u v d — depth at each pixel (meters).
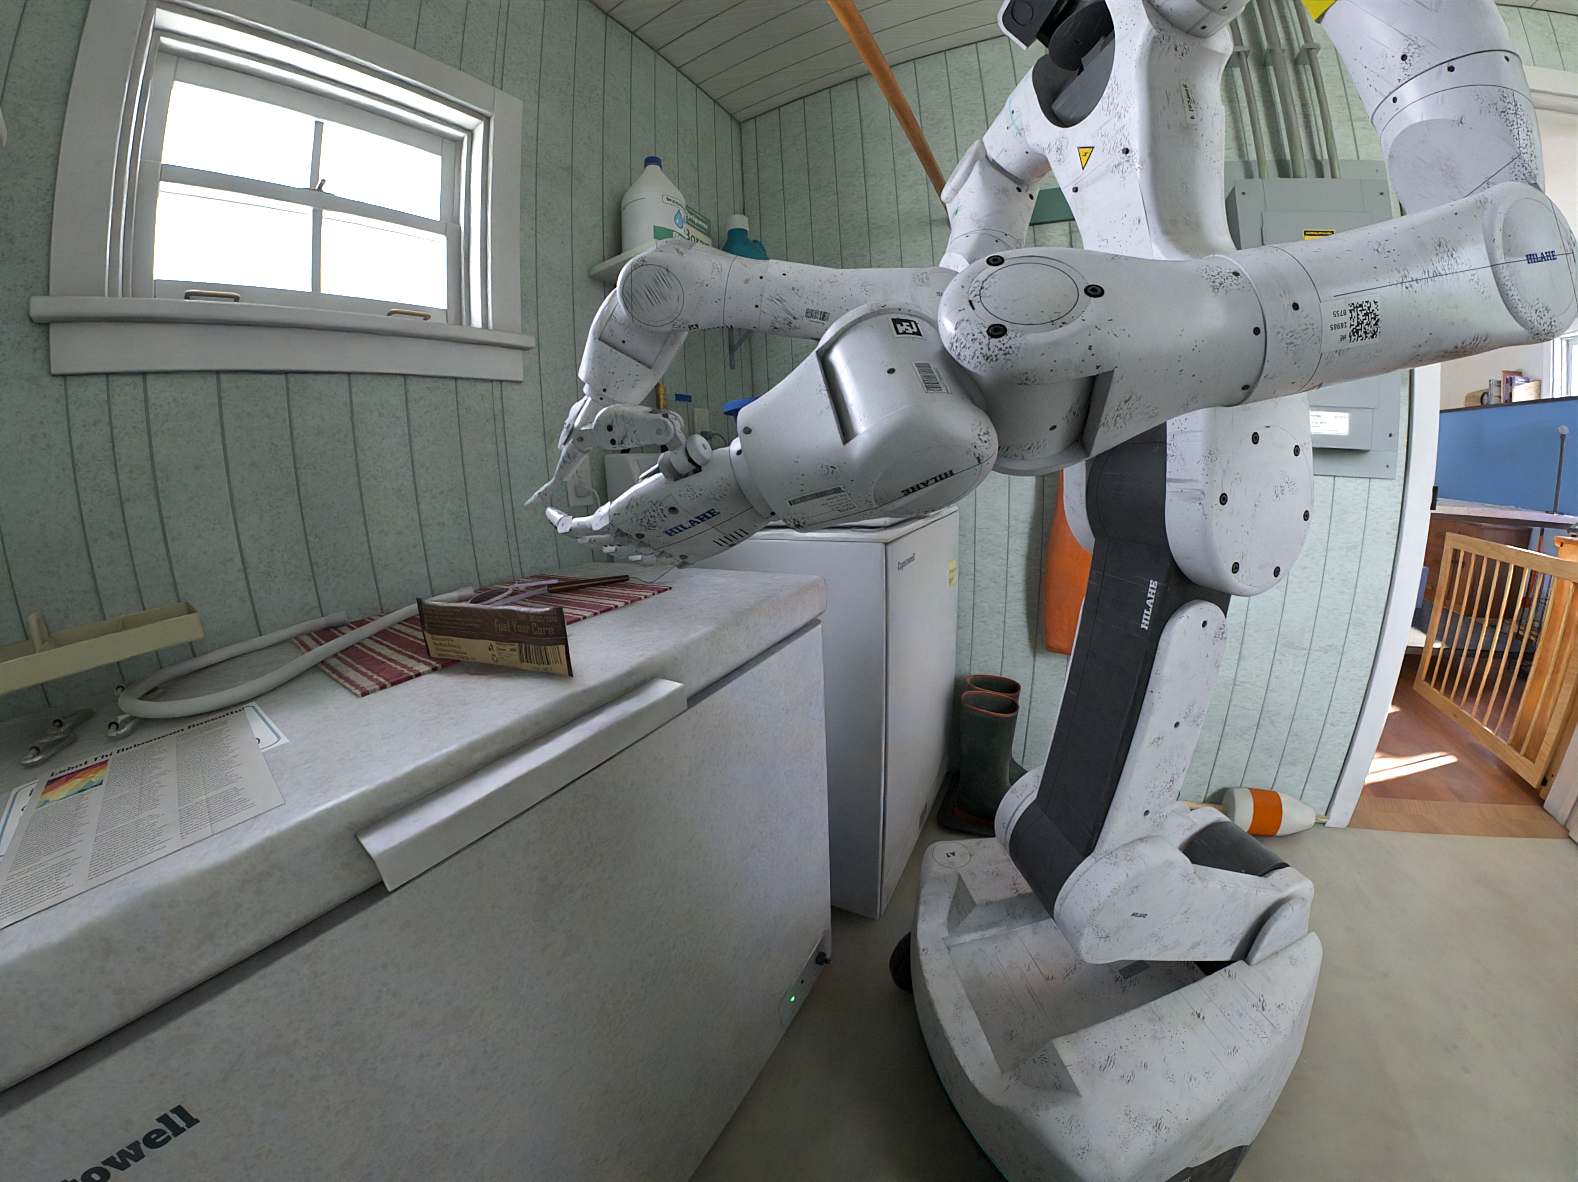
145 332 0.359
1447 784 0.974
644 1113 0.415
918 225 1.256
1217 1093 0.317
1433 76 0.111
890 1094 0.633
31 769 0.173
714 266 0.446
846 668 0.888
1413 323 0.143
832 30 1.009
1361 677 0.928
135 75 0.251
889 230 1.297
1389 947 0.617
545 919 0.329
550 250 0.910
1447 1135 0.273
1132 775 0.402
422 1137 0.212
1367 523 0.871
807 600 0.688
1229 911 0.437
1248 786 1.121
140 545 0.394
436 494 0.776
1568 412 1.027
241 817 0.184
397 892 0.233
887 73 0.643
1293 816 0.976
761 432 0.246
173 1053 0.111
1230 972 0.444
